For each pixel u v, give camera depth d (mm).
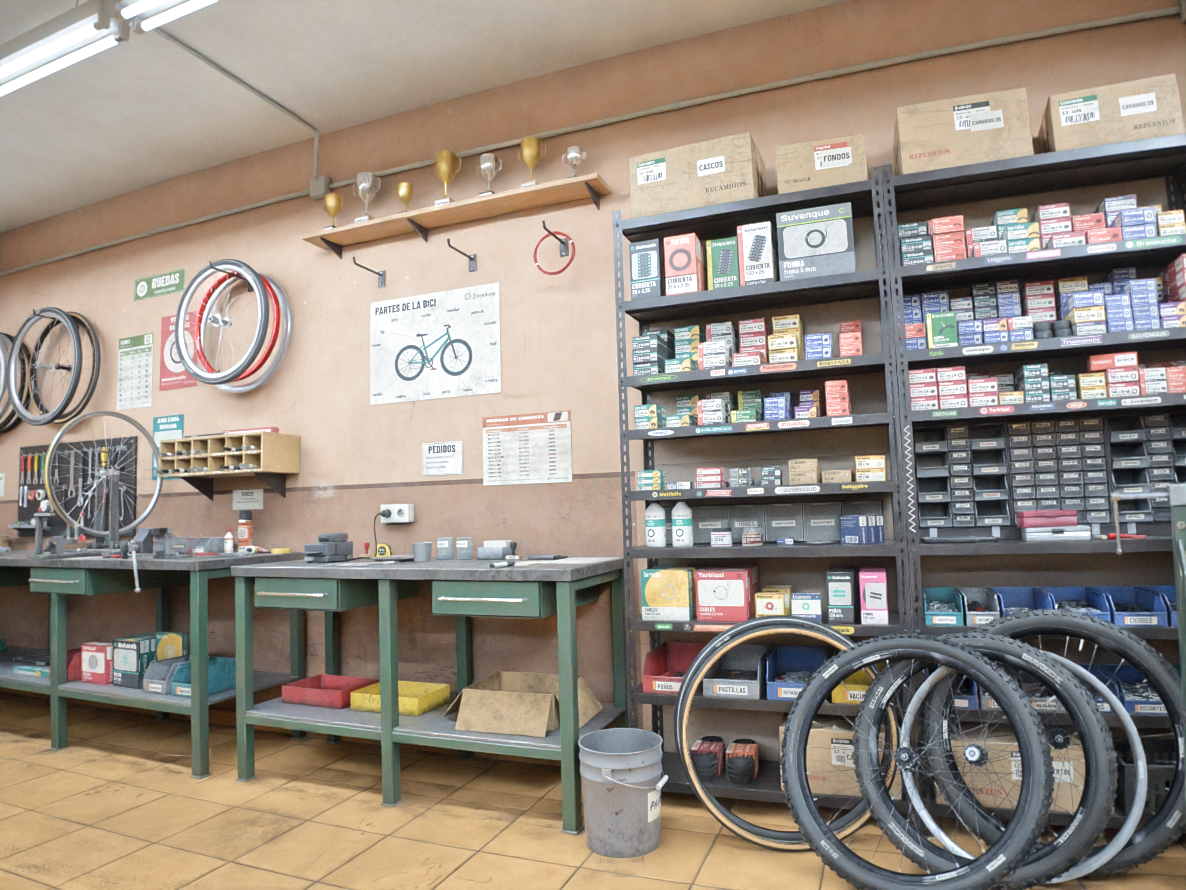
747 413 2574
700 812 2517
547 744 2440
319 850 2277
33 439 4446
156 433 4029
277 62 3105
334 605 2775
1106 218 2326
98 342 4165
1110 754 1835
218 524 3815
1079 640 2395
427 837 2370
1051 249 2231
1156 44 2418
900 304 2381
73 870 2109
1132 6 2451
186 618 3858
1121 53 2457
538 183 3147
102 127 3533
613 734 2463
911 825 2048
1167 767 2035
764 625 2391
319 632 3529
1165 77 2144
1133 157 2267
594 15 2889
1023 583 2469
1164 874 1894
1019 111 2301
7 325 4635
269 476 3569
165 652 3483
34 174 3966
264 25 2855
